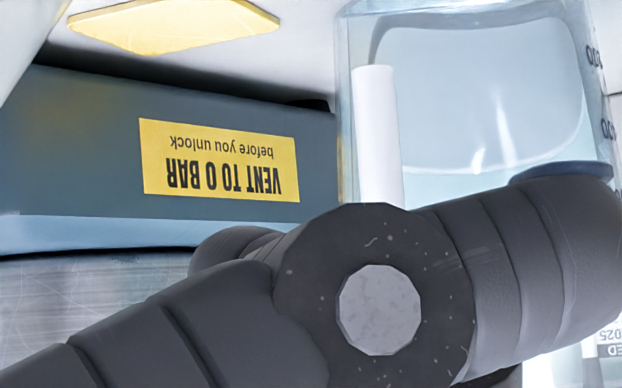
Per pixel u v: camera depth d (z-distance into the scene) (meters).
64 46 0.416
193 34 0.407
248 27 0.405
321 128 0.532
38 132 0.390
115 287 0.453
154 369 0.108
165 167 0.441
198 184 0.455
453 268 0.121
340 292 0.116
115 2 0.368
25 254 0.447
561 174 0.136
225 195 0.468
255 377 0.110
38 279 0.441
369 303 0.117
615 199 0.136
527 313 0.126
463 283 0.121
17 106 0.385
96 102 0.416
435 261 0.121
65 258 0.447
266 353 0.111
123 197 0.420
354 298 0.116
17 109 0.385
